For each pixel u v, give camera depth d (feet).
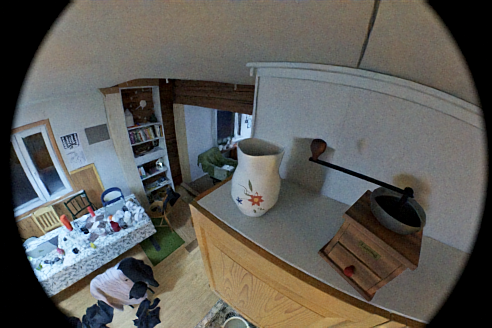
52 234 3.518
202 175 13.535
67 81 1.397
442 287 0.456
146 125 7.392
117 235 4.629
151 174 8.629
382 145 0.995
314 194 1.445
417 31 0.236
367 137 1.051
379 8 0.232
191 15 0.437
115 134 6.092
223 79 3.777
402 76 0.671
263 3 0.354
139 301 3.935
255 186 0.933
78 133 5.293
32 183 3.589
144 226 5.466
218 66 1.699
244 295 1.360
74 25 0.278
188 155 11.434
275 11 0.396
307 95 1.229
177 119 9.541
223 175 11.235
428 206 0.847
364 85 0.914
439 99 0.604
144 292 3.662
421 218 0.441
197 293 5.183
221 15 0.449
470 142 0.524
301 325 0.946
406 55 0.407
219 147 13.504
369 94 0.934
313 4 0.315
